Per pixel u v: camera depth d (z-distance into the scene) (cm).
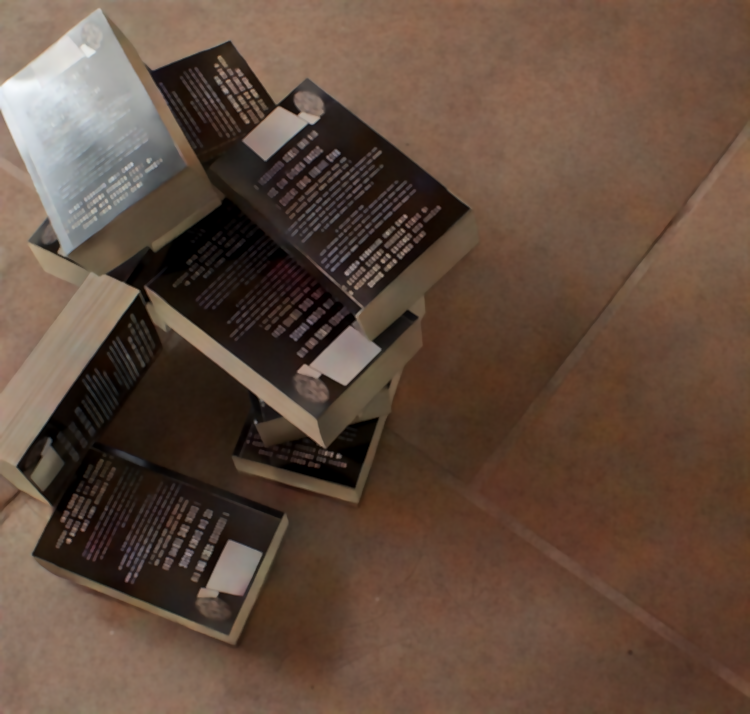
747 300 90.9
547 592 78.8
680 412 85.8
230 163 70.7
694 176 97.5
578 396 86.7
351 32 107.2
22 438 74.2
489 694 75.3
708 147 99.2
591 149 99.3
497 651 76.8
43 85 72.4
